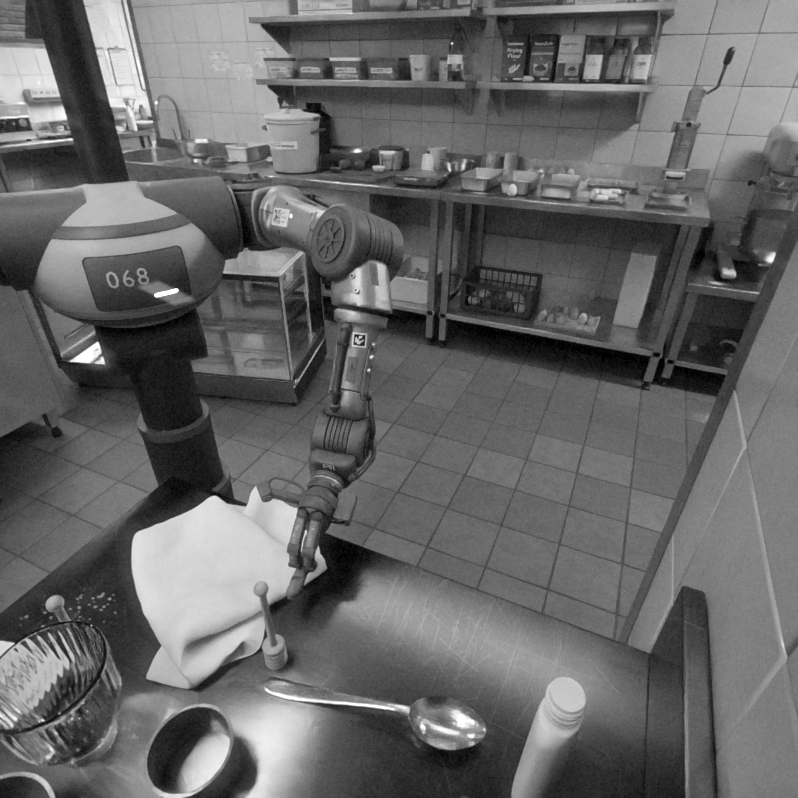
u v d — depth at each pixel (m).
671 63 2.483
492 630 0.505
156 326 0.746
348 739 0.422
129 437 2.287
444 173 2.750
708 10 2.339
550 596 1.607
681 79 2.496
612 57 2.433
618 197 2.451
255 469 2.108
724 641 0.364
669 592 0.559
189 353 0.780
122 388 2.636
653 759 0.387
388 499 1.964
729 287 2.326
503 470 2.111
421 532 1.825
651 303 3.055
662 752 0.370
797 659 0.259
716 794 0.313
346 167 2.971
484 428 2.357
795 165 2.082
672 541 0.608
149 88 3.773
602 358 2.936
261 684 0.459
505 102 2.859
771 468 0.358
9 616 0.515
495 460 2.165
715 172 2.619
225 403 2.526
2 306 1.929
